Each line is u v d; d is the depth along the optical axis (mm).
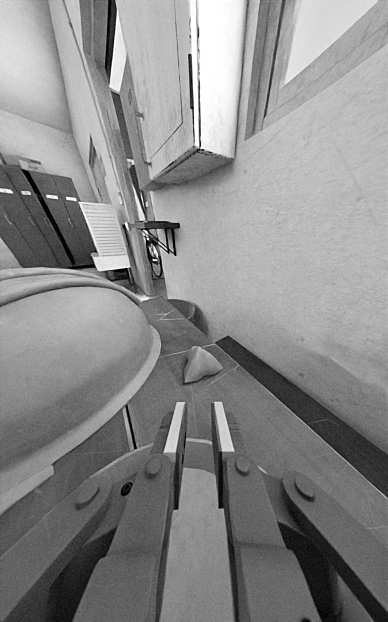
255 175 456
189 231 837
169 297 1488
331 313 402
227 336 769
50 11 1629
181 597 97
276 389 517
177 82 401
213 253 725
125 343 192
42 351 134
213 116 414
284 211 420
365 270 329
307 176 361
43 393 134
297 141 360
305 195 373
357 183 306
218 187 581
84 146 2664
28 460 143
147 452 136
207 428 167
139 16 449
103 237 1933
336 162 320
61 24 1498
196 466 138
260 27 382
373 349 359
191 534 111
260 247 511
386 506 127
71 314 153
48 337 137
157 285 2759
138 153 849
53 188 3129
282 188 408
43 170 3073
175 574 102
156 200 1057
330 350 432
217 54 376
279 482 55
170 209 935
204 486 129
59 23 1534
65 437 154
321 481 134
